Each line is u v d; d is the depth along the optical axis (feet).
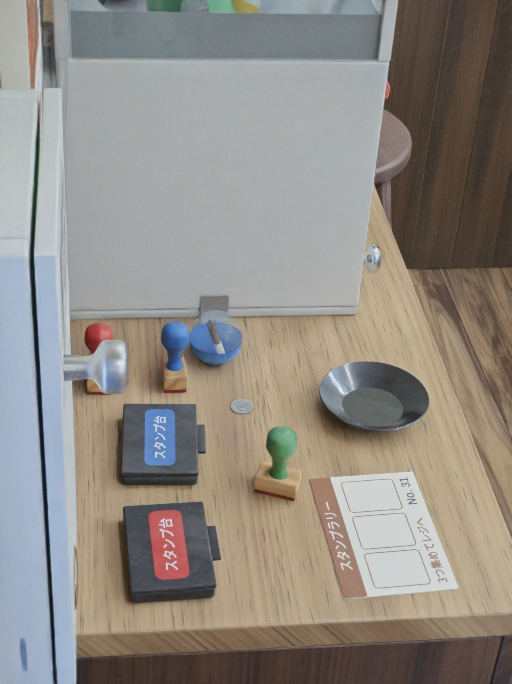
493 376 8.654
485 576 3.505
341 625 3.349
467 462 3.897
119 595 3.368
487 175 9.294
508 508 7.575
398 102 8.851
